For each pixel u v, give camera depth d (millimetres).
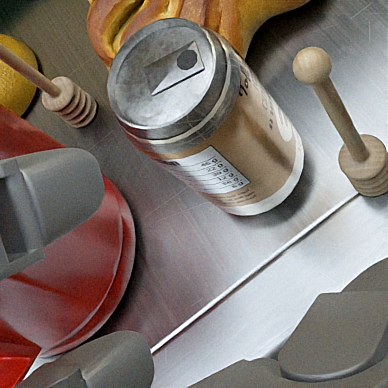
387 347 102
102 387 187
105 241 322
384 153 290
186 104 246
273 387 94
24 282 281
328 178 324
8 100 407
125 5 357
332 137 330
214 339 323
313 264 314
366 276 127
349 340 101
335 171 324
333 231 315
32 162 177
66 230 182
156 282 345
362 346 98
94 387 185
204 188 291
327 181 324
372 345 98
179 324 333
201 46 251
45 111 412
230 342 319
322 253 314
